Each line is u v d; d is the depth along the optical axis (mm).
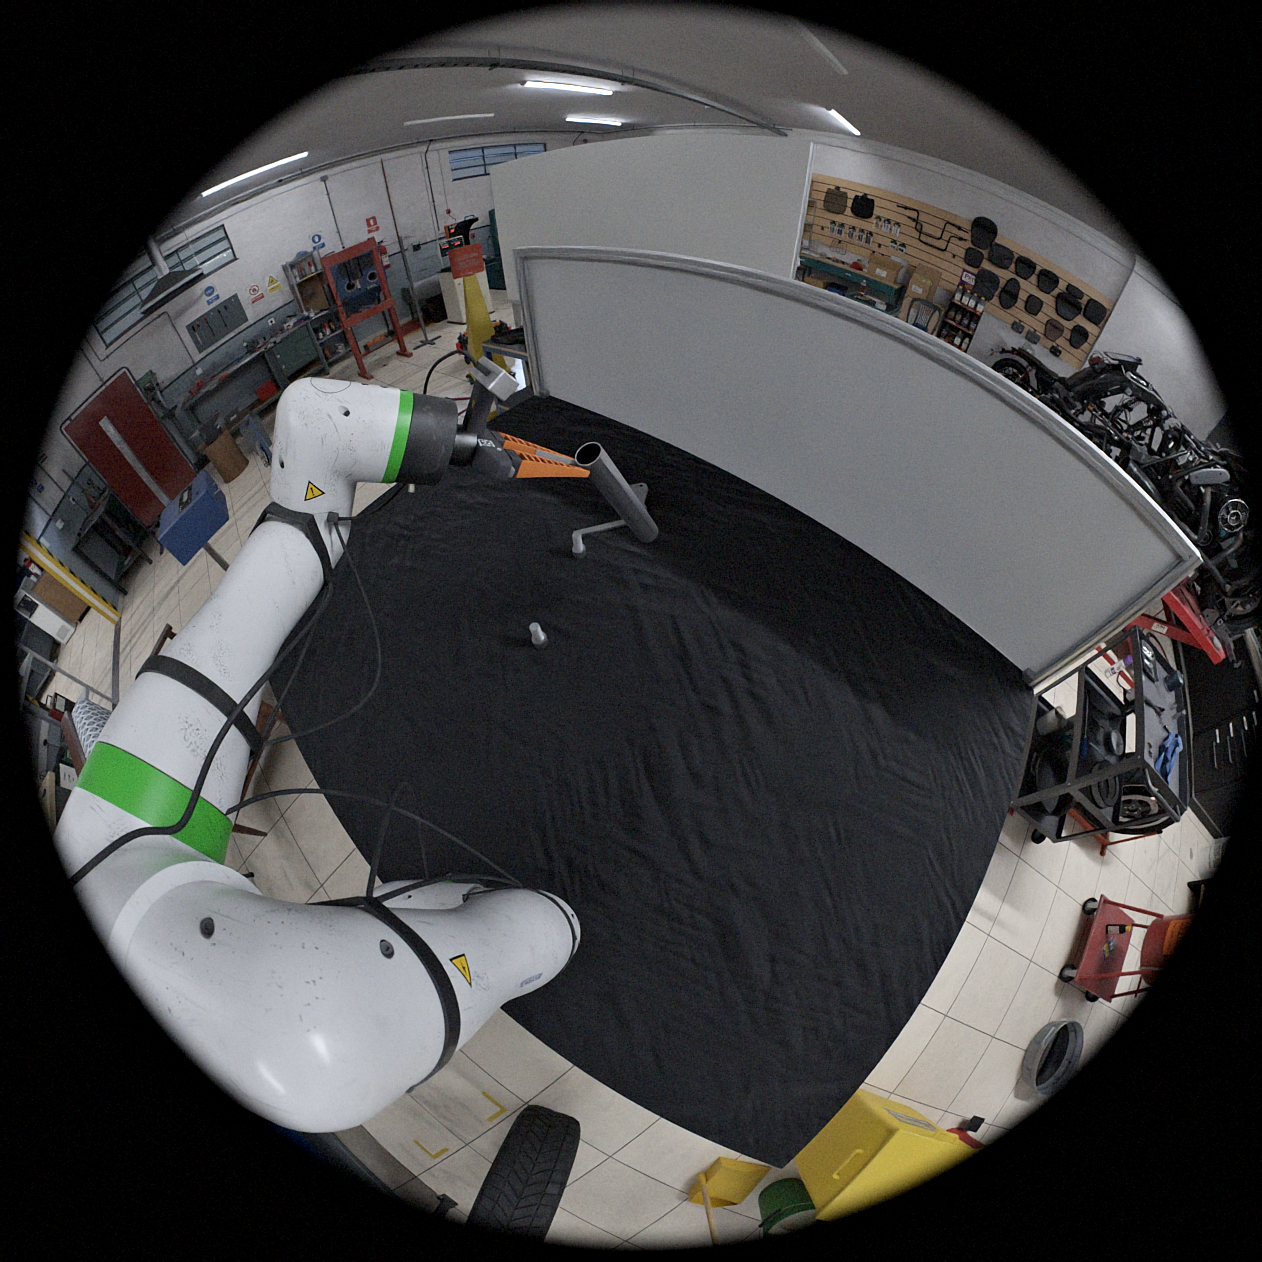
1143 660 784
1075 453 424
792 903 580
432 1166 501
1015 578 685
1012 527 625
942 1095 620
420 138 2360
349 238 2998
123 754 100
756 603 896
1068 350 2677
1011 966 900
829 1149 495
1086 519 471
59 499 1150
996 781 657
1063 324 2497
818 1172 421
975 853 583
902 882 577
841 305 564
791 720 759
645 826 663
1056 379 2862
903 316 3885
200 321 2114
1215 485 644
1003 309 3045
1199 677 1257
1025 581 667
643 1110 774
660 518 1024
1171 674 705
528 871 615
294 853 1215
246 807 1280
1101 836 1069
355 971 90
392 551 983
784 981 502
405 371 3461
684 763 721
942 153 1754
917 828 630
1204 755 971
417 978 118
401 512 1060
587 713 770
